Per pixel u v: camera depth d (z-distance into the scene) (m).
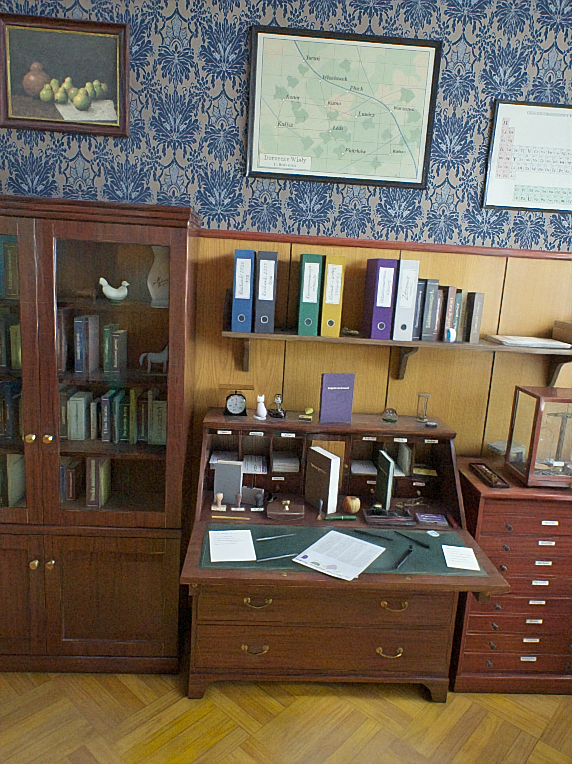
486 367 2.570
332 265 2.184
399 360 2.528
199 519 2.109
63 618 2.303
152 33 2.246
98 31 2.225
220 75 2.289
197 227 2.278
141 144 2.326
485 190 2.420
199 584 1.827
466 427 2.623
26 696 2.210
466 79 2.338
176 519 2.235
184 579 1.734
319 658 2.245
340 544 1.988
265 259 2.168
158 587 2.296
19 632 2.302
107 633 2.322
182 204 2.380
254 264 2.278
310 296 2.200
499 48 2.321
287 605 2.192
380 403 2.580
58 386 2.111
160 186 2.362
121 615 2.308
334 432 2.314
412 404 2.588
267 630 2.209
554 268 2.495
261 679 2.238
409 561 1.905
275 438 2.552
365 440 2.373
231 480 2.253
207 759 1.978
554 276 2.502
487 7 2.288
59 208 1.971
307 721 2.169
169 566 2.274
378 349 2.529
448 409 2.602
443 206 2.436
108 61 2.254
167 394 2.137
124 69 2.252
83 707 2.172
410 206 2.429
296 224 2.420
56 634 2.309
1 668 2.321
